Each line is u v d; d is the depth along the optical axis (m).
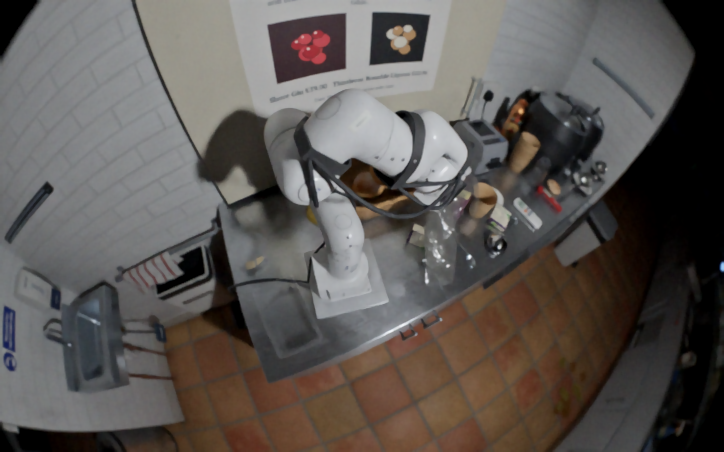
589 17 0.479
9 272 0.260
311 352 0.624
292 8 0.373
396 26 0.497
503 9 0.474
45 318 0.438
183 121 0.488
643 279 1.597
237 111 0.551
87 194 0.474
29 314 0.340
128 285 0.909
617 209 2.099
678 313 0.643
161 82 0.401
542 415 1.151
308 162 0.259
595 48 0.627
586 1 0.378
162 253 0.821
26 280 0.339
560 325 1.468
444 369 1.386
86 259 0.634
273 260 0.746
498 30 0.604
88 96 0.283
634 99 0.557
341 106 0.238
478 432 1.164
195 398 1.240
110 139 0.418
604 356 1.279
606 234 1.175
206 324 1.489
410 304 0.688
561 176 0.977
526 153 0.834
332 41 0.488
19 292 0.287
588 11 0.440
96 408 0.522
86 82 0.252
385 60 0.591
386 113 0.262
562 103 0.723
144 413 0.837
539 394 1.236
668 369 0.446
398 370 1.395
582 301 1.547
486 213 0.840
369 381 1.363
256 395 1.296
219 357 1.392
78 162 0.383
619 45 0.441
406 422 1.235
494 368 1.367
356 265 0.575
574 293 1.587
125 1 0.168
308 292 0.702
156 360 1.217
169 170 0.623
